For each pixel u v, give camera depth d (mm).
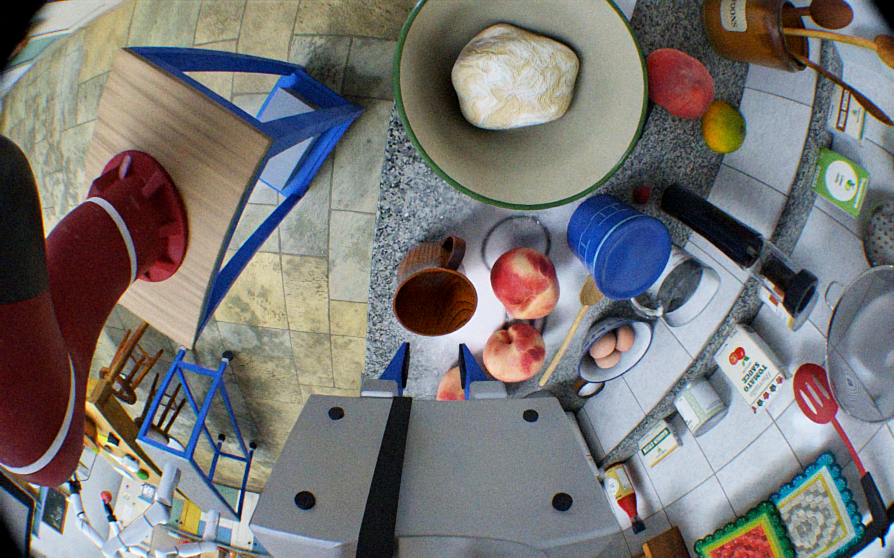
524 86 232
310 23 752
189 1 504
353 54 864
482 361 529
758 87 252
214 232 327
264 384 1754
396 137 304
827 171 182
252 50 753
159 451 888
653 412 469
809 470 178
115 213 199
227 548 1988
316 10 725
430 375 530
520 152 308
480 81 230
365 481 79
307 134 442
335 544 58
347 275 1402
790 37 133
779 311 274
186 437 2089
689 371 410
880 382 106
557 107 256
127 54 144
